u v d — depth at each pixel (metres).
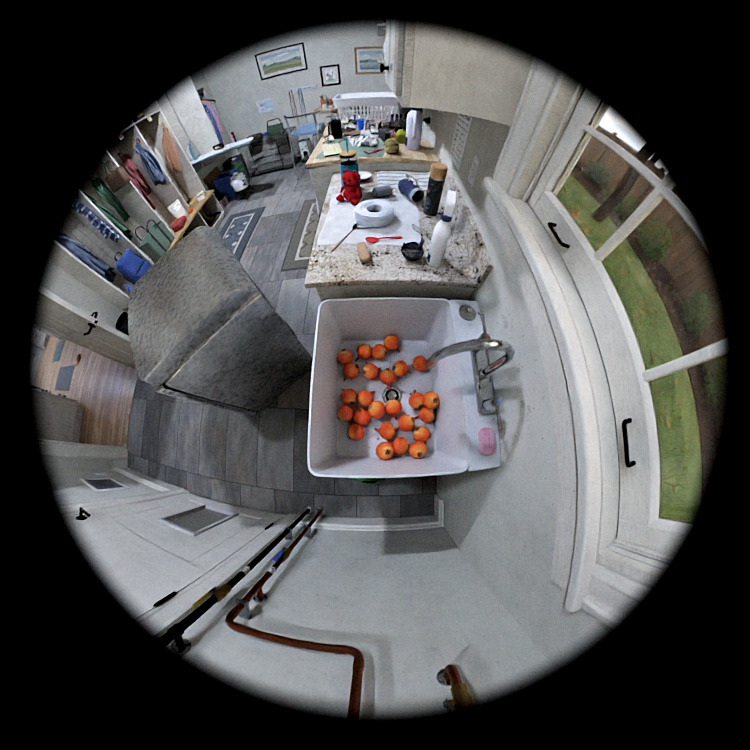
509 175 0.401
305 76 1.433
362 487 1.325
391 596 0.516
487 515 0.621
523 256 0.432
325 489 1.317
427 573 0.643
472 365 0.659
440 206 0.850
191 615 0.227
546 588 0.268
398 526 1.123
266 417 1.461
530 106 0.221
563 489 0.305
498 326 0.622
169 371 0.626
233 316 0.714
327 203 0.857
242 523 0.998
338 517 1.255
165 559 0.438
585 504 0.225
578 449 0.265
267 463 1.361
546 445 0.395
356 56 1.213
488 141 0.448
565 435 0.325
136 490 0.915
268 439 1.413
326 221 0.808
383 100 0.991
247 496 1.279
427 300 0.753
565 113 0.180
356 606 0.463
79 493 0.478
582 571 0.182
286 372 1.317
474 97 0.255
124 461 1.236
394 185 0.900
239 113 1.747
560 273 0.354
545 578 0.284
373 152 0.932
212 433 1.412
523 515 0.432
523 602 0.315
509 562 0.433
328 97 1.805
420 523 1.132
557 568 0.253
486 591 0.473
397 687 0.172
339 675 0.201
